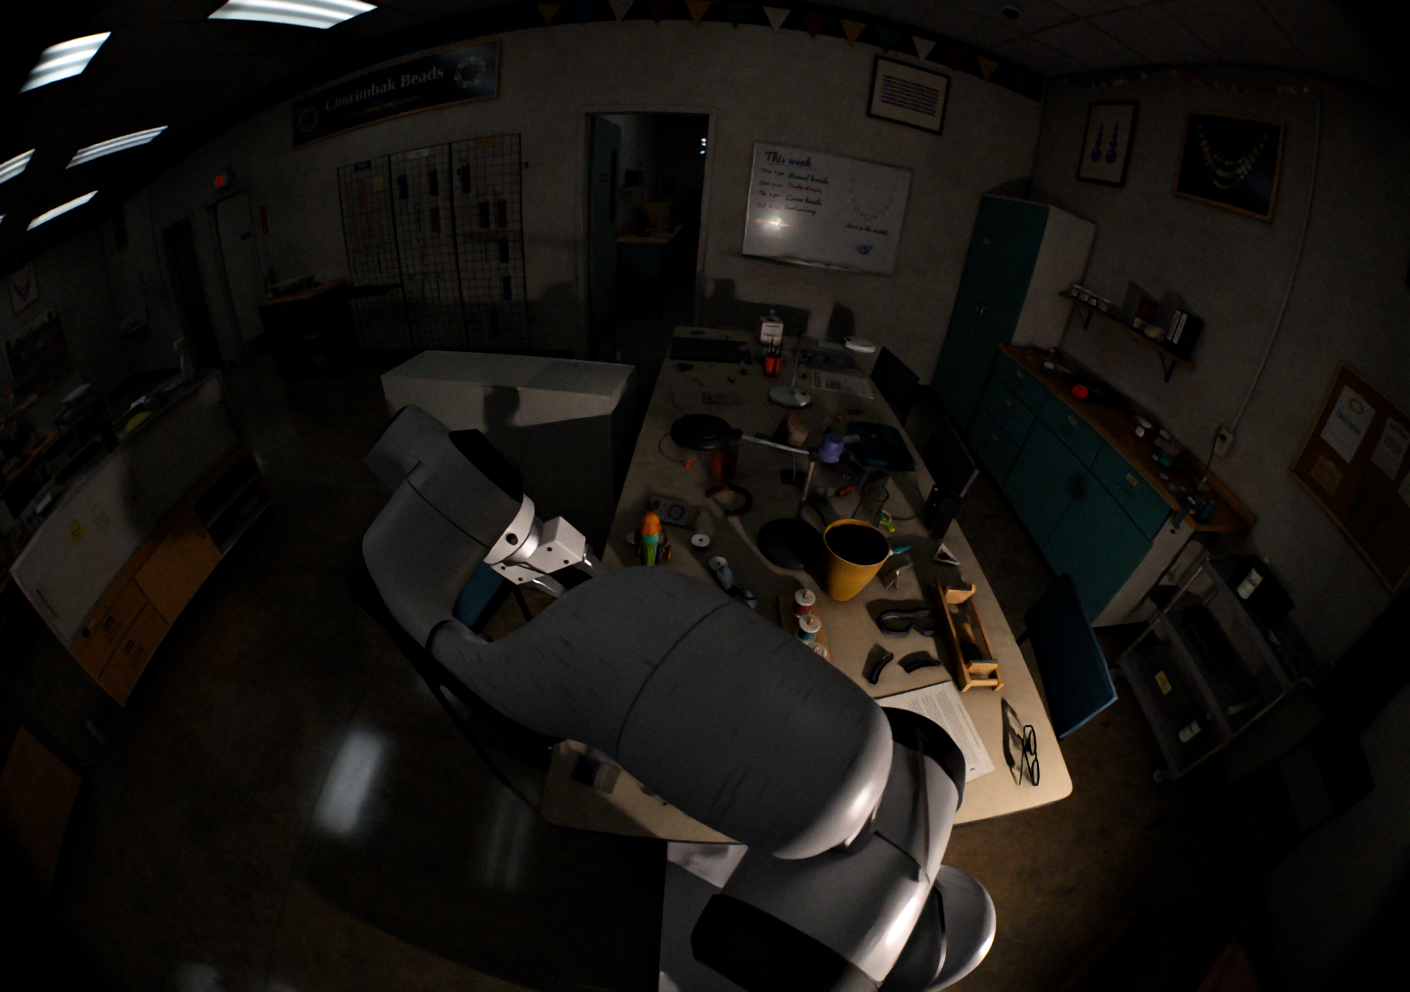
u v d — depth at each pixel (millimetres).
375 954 629
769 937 148
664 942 534
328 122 2317
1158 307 1725
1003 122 2472
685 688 182
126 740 676
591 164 2969
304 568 1715
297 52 1579
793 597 994
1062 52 1645
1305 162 531
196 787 751
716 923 165
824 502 1313
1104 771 1240
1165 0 599
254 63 1364
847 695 187
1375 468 508
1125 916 727
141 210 2108
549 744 234
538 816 1131
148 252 2485
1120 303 2023
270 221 2757
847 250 3225
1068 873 944
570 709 201
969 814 617
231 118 1959
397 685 1386
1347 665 523
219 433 1485
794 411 1761
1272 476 1066
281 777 957
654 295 4849
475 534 329
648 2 2090
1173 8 613
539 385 1699
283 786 936
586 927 879
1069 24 1271
